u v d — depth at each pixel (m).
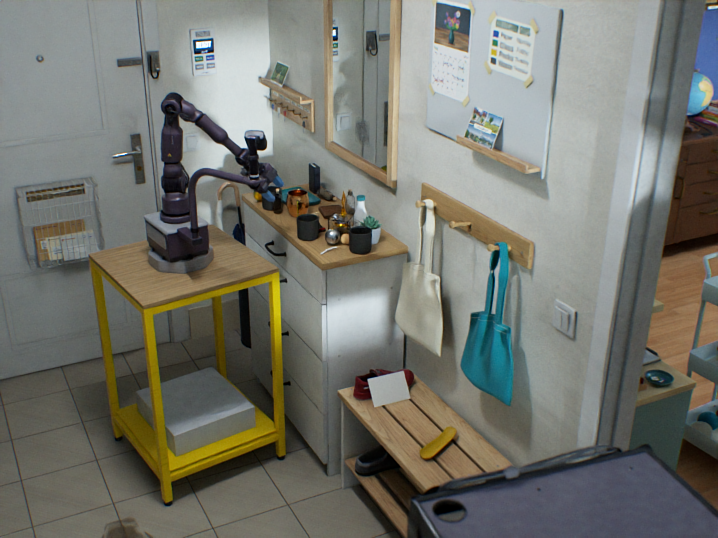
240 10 3.955
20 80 3.668
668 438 2.854
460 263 2.908
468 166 2.750
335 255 3.118
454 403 3.132
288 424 3.810
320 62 3.602
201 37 3.902
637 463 1.845
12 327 4.080
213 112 4.091
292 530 3.197
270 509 3.305
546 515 1.699
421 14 2.827
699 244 5.569
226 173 2.814
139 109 3.935
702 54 5.259
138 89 3.897
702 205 5.231
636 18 1.999
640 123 2.034
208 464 3.362
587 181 2.258
